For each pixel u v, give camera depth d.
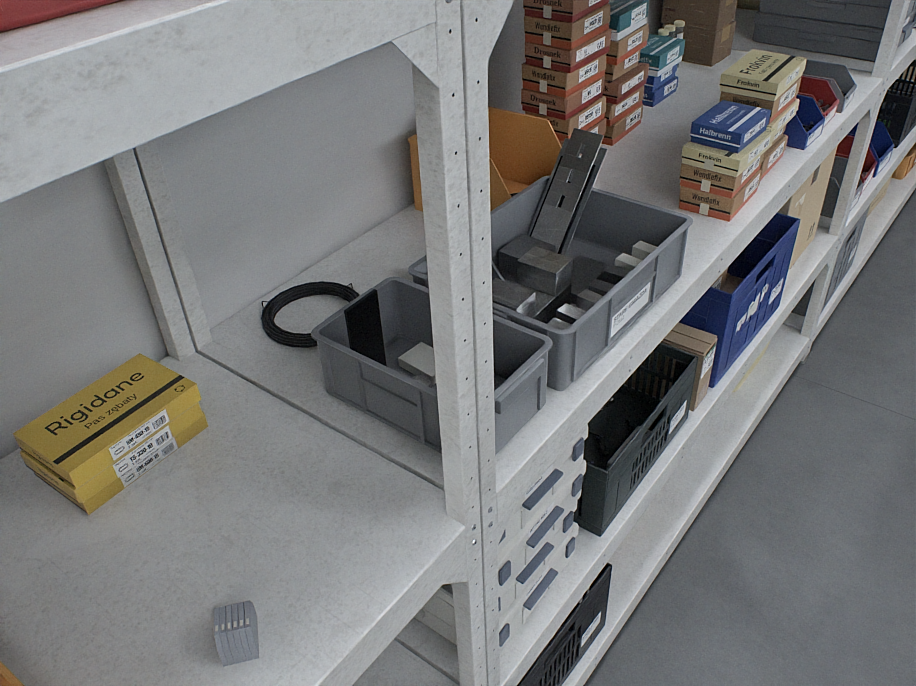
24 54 0.385
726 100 1.529
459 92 0.653
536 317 1.196
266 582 0.905
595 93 1.621
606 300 1.123
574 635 1.606
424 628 1.367
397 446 1.067
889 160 2.687
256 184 1.295
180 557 0.937
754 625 1.866
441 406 0.859
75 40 0.399
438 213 0.707
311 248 1.449
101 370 1.182
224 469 1.047
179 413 1.049
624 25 1.645
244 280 1.346
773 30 2.247
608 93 1.717
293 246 1.411
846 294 2.895
